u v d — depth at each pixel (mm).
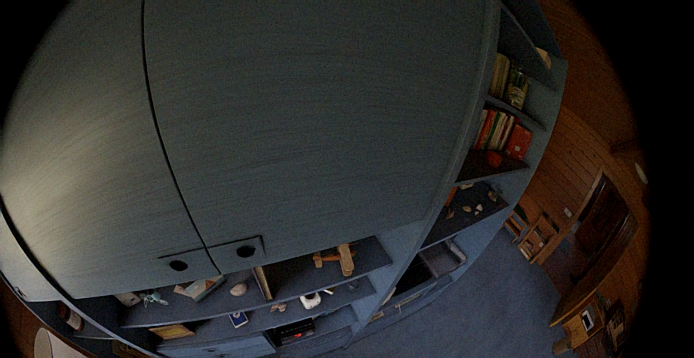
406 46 191
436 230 754
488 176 552
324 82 202
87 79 77
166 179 204
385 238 684
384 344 1559
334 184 311
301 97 206
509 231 2638
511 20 169
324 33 161
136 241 234
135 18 70
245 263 359
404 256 599
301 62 178
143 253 253
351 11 148
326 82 203
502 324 1541
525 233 2335
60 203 125
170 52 118
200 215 257
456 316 1704
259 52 157
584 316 845
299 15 140
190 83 150
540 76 401
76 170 125
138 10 65
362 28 165
